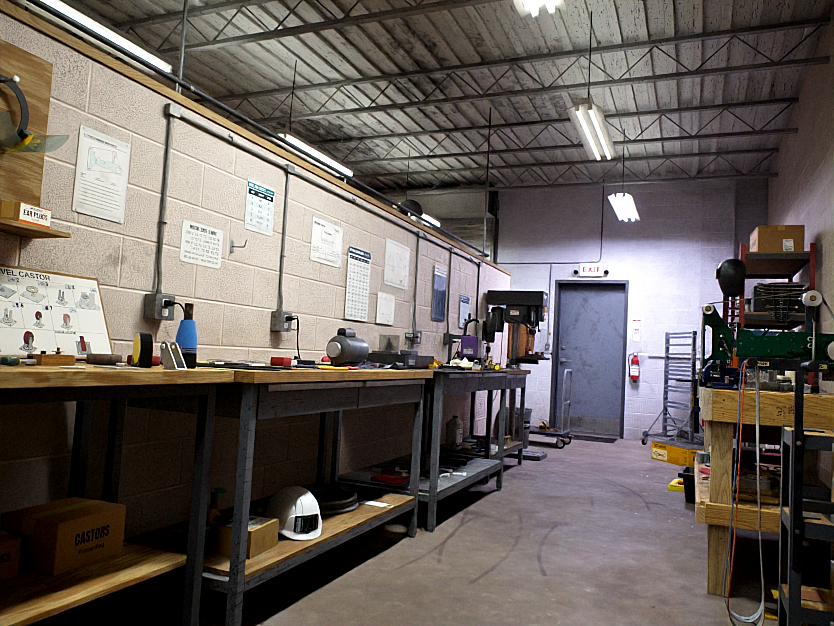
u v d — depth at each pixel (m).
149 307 2.584
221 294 3.019
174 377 1.862
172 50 5.169
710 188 8.641
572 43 5.426
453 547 3.352
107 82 2.409
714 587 2.862
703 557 3.421
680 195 8.785
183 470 2.823
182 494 2.820
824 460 4.512
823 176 4.832
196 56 6.067
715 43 5.295
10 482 2.104
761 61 5.556
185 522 2.750
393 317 4.728
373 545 3.310
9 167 2.061
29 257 2.144
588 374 9.236
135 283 2.554
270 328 3.374
